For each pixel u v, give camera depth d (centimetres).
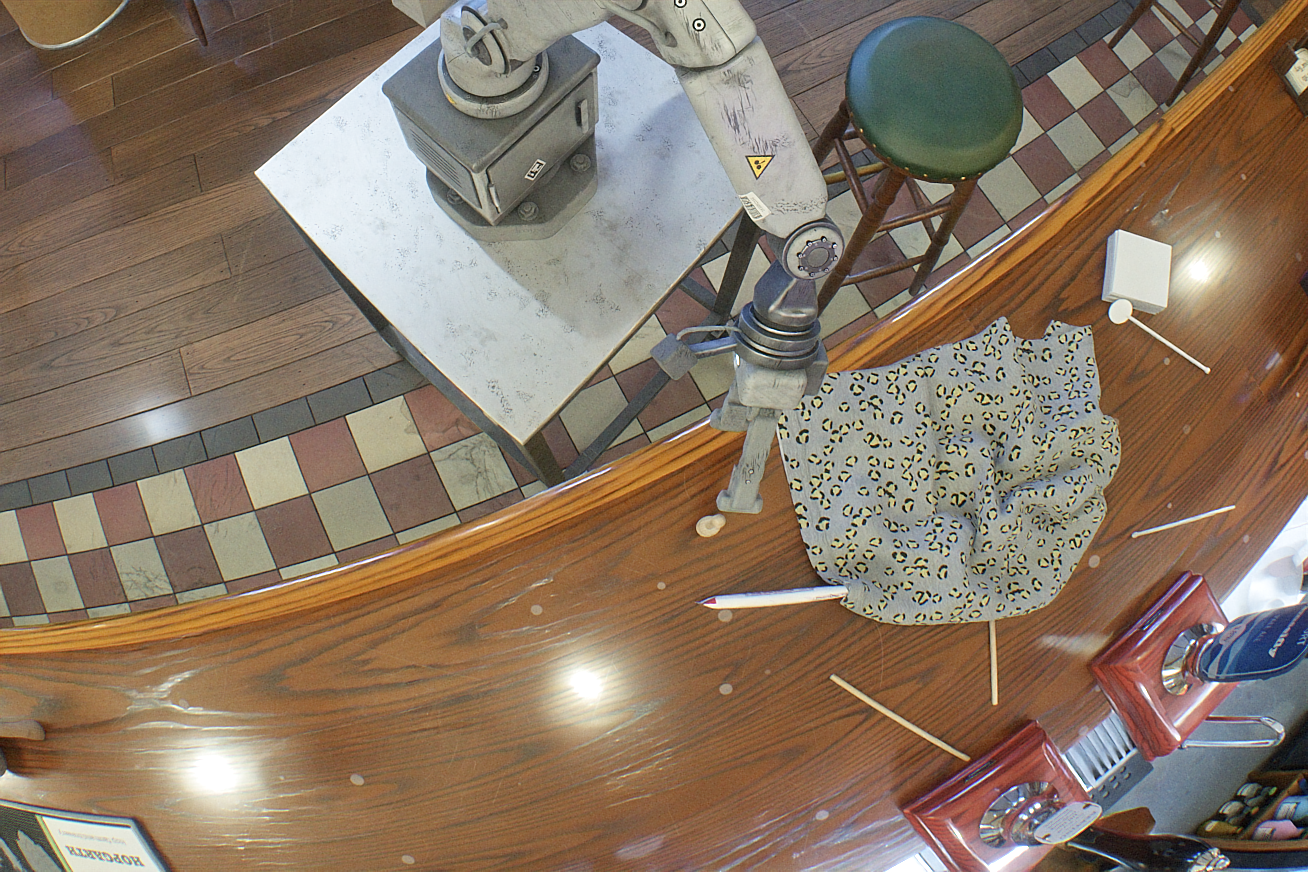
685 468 71.5
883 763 49.5
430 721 53.1
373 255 101.3
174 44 229.3
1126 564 60.3
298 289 184.0
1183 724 41.2
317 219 104.1
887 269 168.6
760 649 59.2
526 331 95.9
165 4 239.2
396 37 232.8
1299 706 86.8
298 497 151.7
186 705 49.3
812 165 55.2
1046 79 226.8
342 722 51.7
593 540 66.7
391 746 50.6
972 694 53.6
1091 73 228.2
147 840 33.7
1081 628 56.4
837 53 231.9
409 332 95.0
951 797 42.9
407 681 55.8
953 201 151.6
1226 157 92.2
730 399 67.0
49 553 128.4
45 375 159.8
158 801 39.1
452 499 154.6
